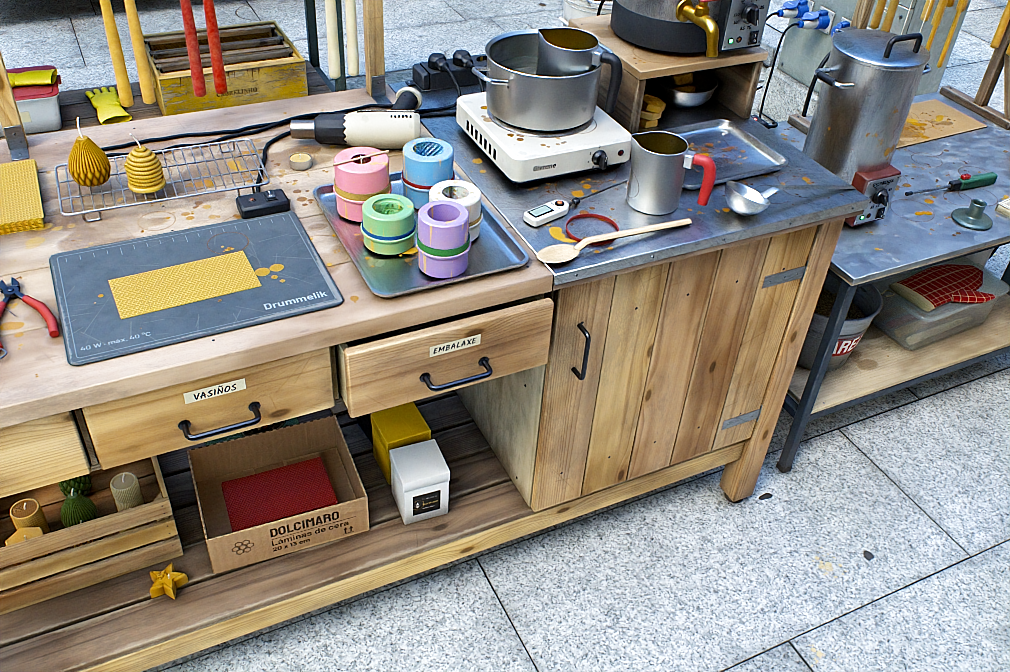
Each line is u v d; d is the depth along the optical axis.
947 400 2.581
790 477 2.319
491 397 1.933
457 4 4.781
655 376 1.780
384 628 1.921
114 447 1.287
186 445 1.342
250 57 3.320
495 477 1.948
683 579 2.059
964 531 2.214
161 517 1.664
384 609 1.956
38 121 3.093
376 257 1.456
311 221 1.527
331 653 1.869
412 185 1.540
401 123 1.688
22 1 4.473
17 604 1.629
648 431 1.882
